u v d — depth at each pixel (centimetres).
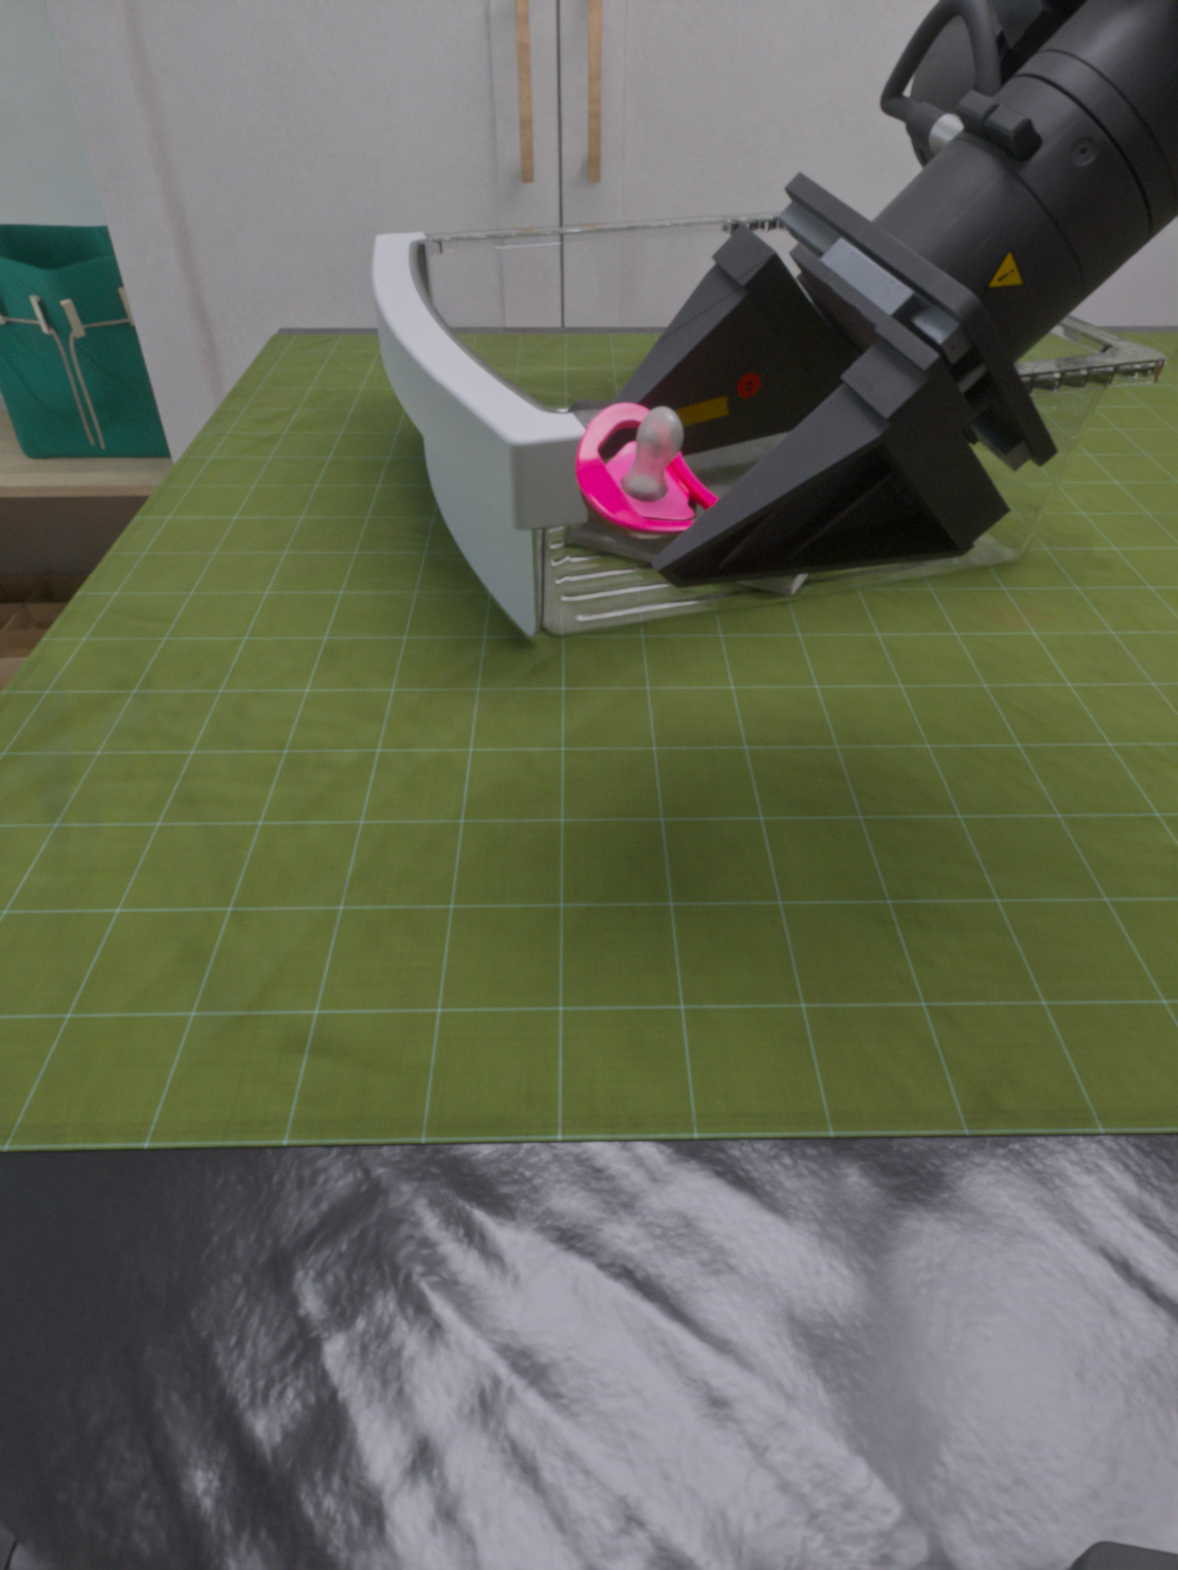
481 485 47.4
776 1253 29.2
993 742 47.8
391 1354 27.1
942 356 27.4
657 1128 32.1
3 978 36.7
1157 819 43.7
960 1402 26.2
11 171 142.7
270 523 65.5
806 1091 33.2
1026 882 40.7
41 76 136.0
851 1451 25.4
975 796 44.8
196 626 55.6
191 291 104.0
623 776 45.7
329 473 71.7
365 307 105.7
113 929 38.5
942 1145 31.8
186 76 92.5
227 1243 29.3
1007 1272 28.8
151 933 38.4
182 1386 26.5
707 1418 25.9
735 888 40.3
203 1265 28.8
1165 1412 26.1
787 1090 33.2
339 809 43.9
